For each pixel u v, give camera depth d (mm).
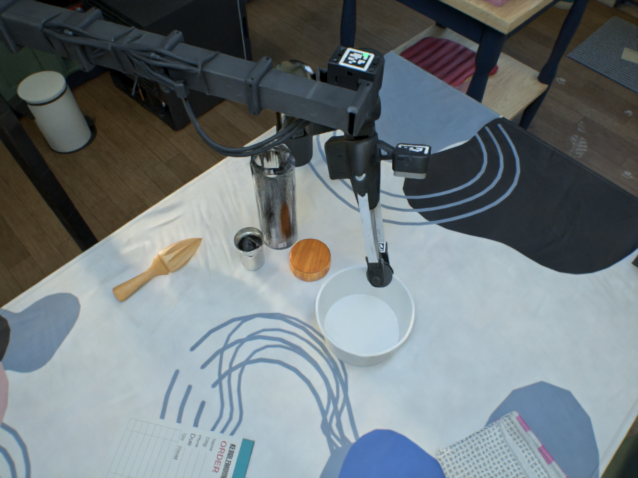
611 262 832
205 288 788
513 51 2373
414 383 708
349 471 639
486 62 1257
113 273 799
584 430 674
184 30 1731
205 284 792
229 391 695
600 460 651
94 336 737
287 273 807
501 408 689
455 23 1273
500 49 1230
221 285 792
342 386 703
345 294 771
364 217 656
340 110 488
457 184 924
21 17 556
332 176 656
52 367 708
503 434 653
